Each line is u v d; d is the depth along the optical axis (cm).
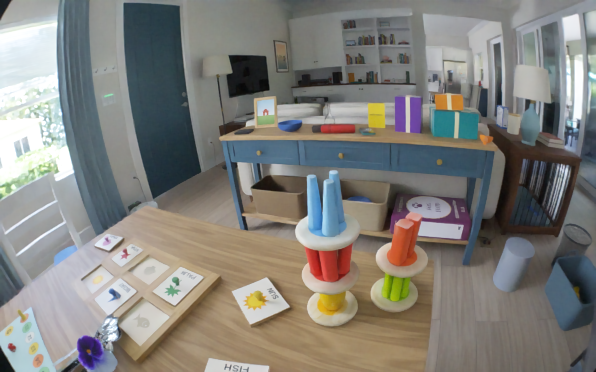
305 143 147.1
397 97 129.7
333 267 31.0
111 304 35.2
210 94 345.9
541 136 137.5
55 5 105.4
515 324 82.3
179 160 308.7
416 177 166.1
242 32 387.0
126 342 28.0
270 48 474.6
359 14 454.0
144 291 39.9
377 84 535.9
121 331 29.9
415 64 484.3
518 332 77.2
